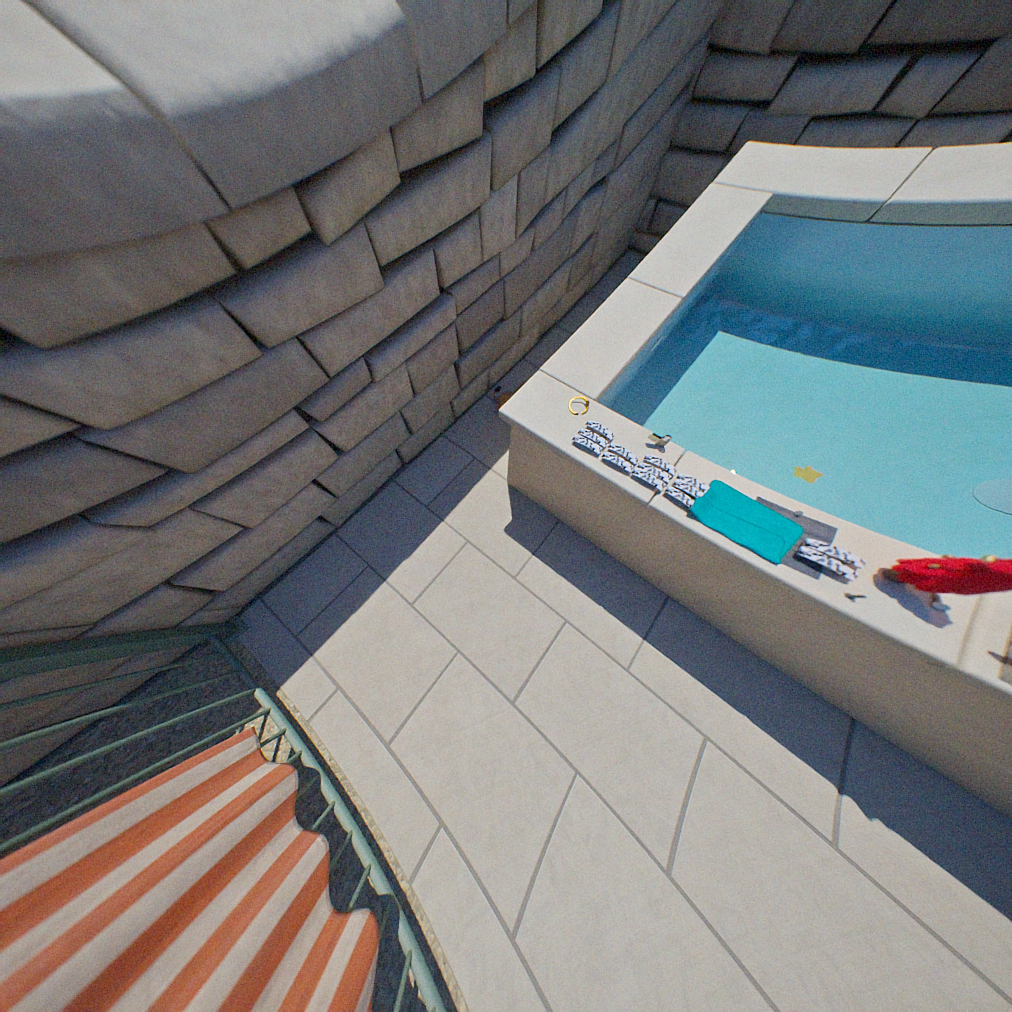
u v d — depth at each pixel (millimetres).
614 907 840
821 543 656
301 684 1026
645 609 1109
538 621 1094
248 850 661
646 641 1065
